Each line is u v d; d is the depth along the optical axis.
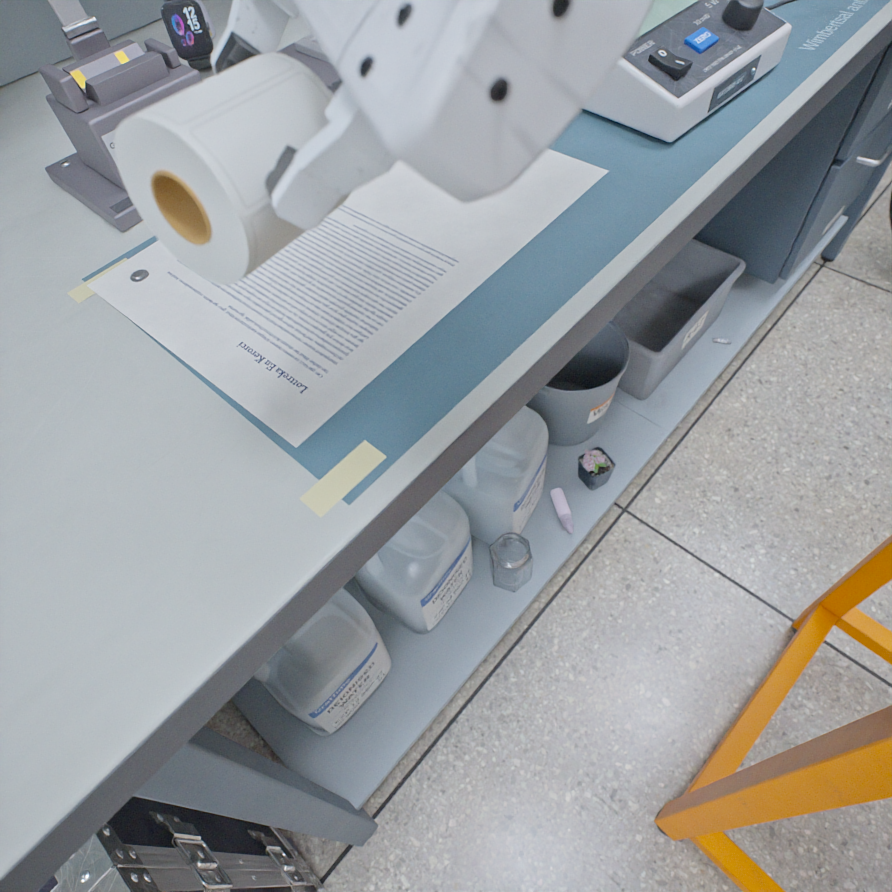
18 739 0.274
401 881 0.973
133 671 0.287
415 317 0.408
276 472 0.346
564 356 0.410
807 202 1.227
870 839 0.961
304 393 0.377
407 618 0.990
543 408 1.158
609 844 0.980
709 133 0.509
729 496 1.317
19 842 0.251
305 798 0.627
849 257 1.714
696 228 0.480
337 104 0.178
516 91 0.145
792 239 1.294
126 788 0.279
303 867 0.897
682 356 1.351
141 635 0.297
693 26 0.514
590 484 1.172
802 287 1.661
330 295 0.426
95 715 0.277
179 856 0.560
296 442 0.356
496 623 1.056
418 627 1.015
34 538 0.333
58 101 0.474
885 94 1.094
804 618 1.090
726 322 1.418
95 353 0.413
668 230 0.442
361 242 0.458
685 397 1.303
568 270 0.424
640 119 0.502
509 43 0.136
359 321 0.409
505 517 1.034
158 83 0.482
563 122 0.158
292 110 0.213
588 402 1.117
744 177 0.506
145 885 0.464
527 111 0.150
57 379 0.401
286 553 0.317
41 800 0.259
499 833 0.999
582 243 0.440
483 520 1.069
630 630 1.171
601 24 0.144
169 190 0.221
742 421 1.426
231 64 0.240
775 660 1.120
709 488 1.332
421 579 0.901
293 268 0.446
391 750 0.954
